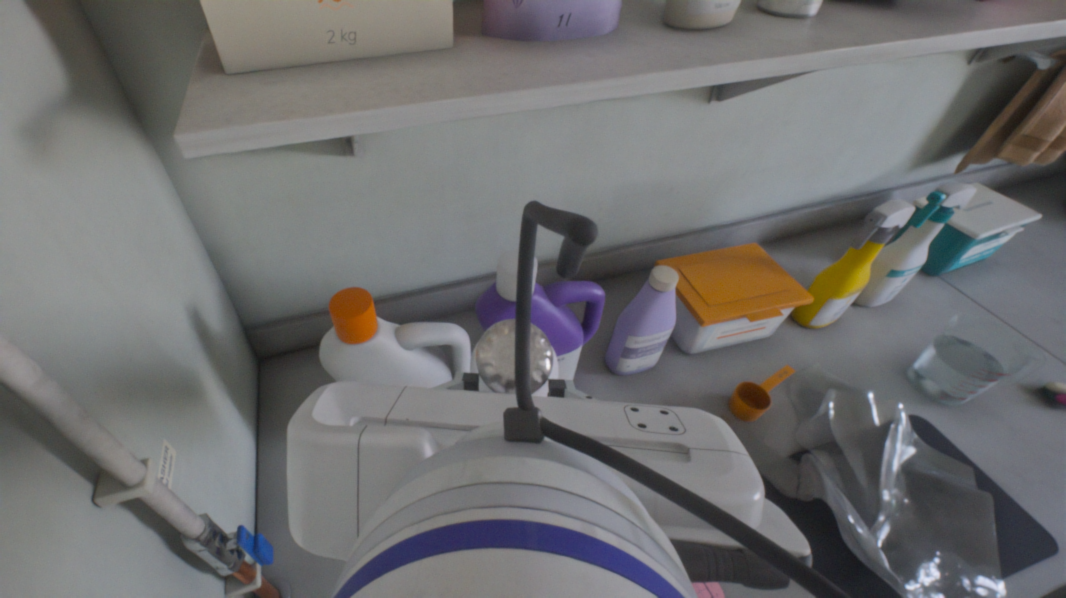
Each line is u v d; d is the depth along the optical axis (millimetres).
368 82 368
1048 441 700
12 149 306
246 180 600
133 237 446
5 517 243
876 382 772
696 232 941
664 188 841
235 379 661
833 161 935
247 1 350
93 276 367
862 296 878
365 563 109
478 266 831
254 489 644
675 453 197
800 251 1006
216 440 546
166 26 470
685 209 897
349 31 386
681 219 913
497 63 397
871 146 940
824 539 599
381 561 104
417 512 115
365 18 384
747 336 806
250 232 651
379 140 618
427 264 791
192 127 313
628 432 208
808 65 426
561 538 99
